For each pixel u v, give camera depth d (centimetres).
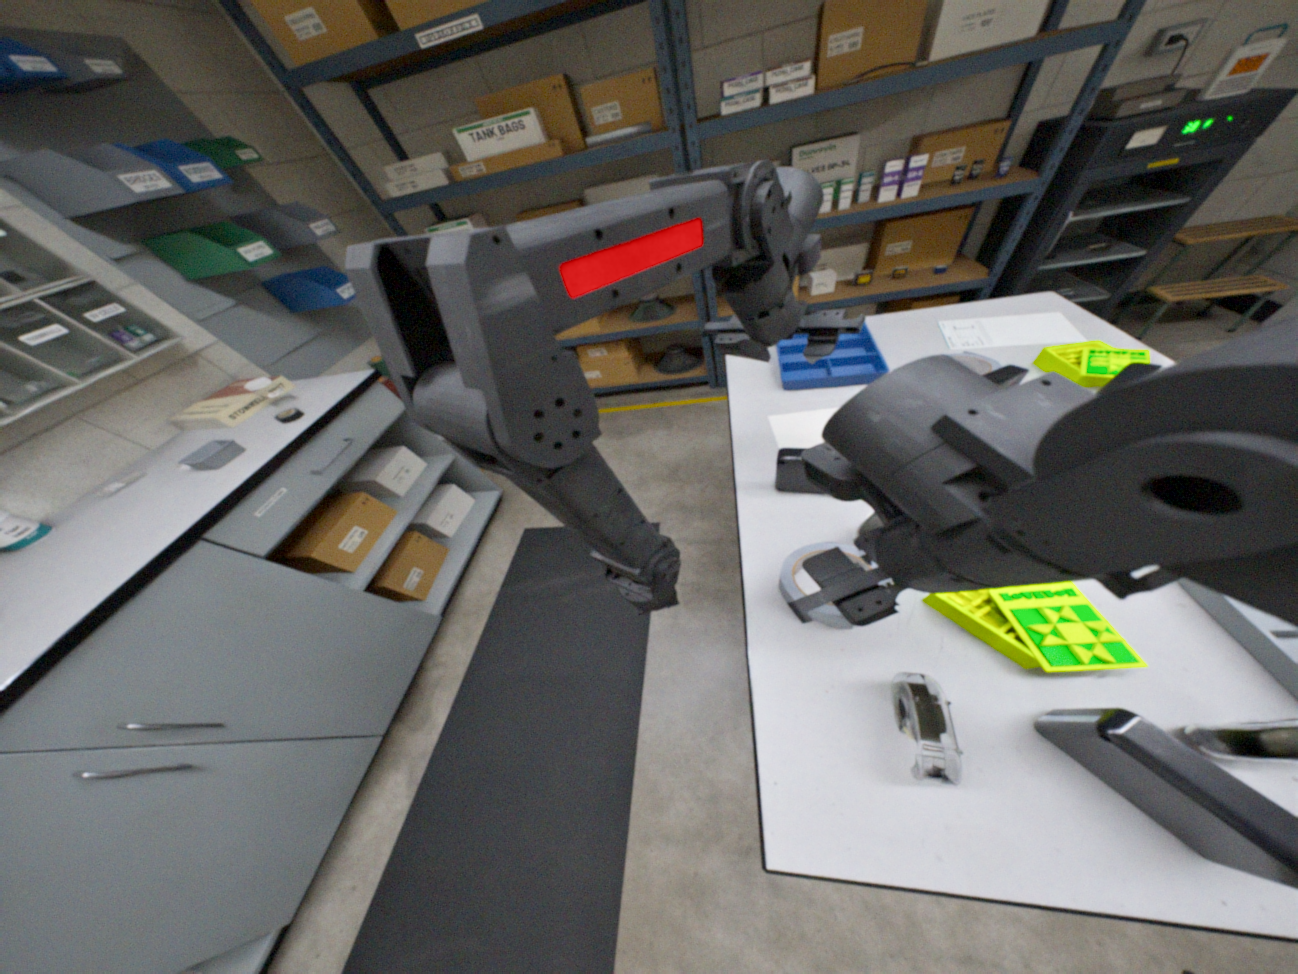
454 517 167.3
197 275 116.4
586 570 151.2
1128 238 160.9
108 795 65.3
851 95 117.8
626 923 83.8
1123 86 121.2
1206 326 185.4
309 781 94.1
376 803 108.6
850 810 31.9
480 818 101.4
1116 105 122.3
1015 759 32.3
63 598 68.3
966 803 31.0
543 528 171.6
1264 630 32.7
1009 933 73.7
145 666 70.5
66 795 61.4
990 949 72.9
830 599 22.4
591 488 25.3
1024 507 10.4
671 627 128.9
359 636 109.2
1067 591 37.2
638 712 112.2
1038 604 37.1
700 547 149.4
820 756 34.8
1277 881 22.7
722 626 125.9
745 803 94.0
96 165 96.8
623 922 83.9
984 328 77.7
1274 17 123.5
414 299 18.4
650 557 38.2
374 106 151.1
